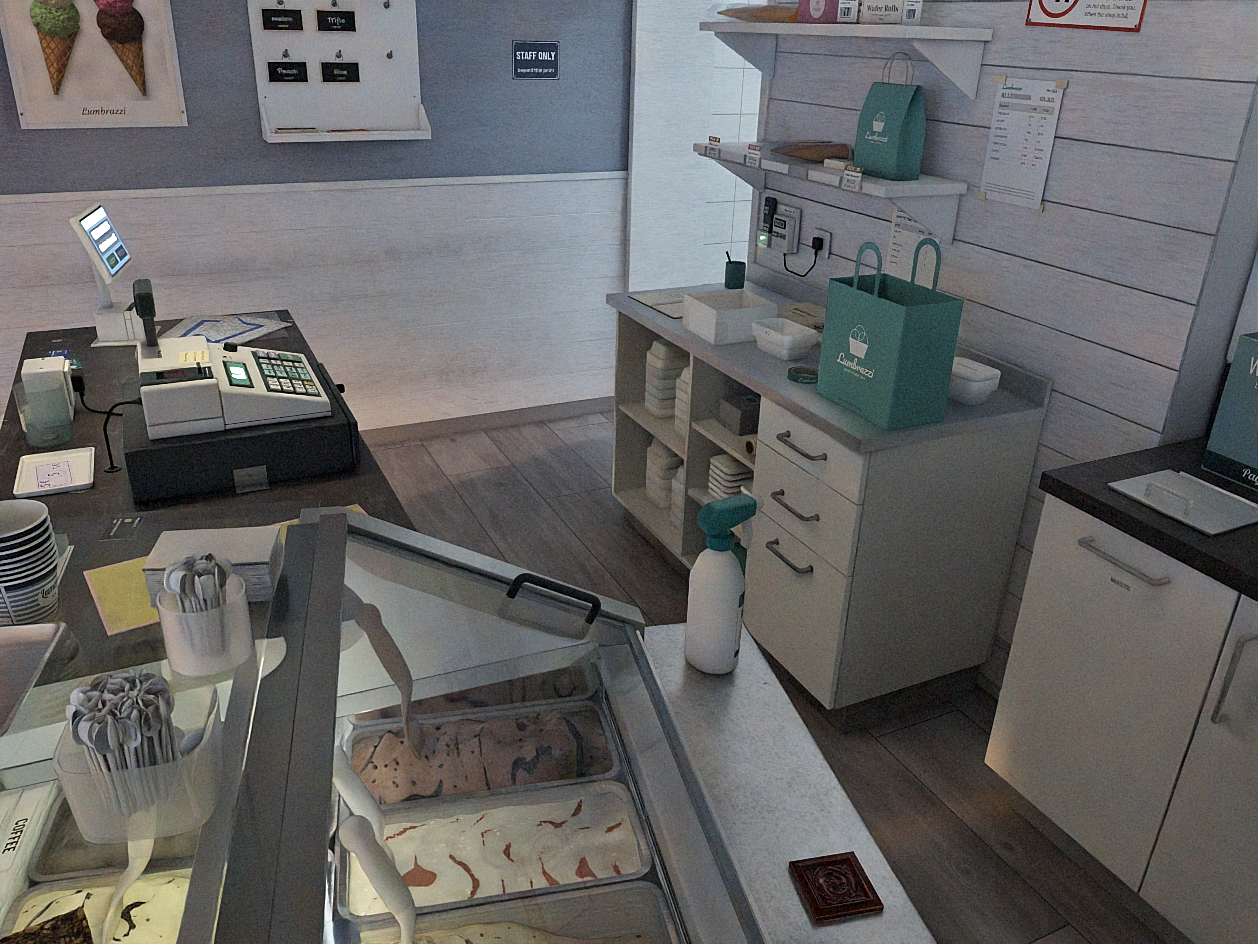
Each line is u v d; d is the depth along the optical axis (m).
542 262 4.412
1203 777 1.857
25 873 1.159
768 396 2.578
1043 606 2.155
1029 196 2.440
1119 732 2.020
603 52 4.167
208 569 0.904
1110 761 2.053
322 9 3.619
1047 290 2.443
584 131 4.266
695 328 2.989
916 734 2.685
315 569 1.108
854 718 2.668
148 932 1.068
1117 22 2.152
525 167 4.214
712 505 1.287
